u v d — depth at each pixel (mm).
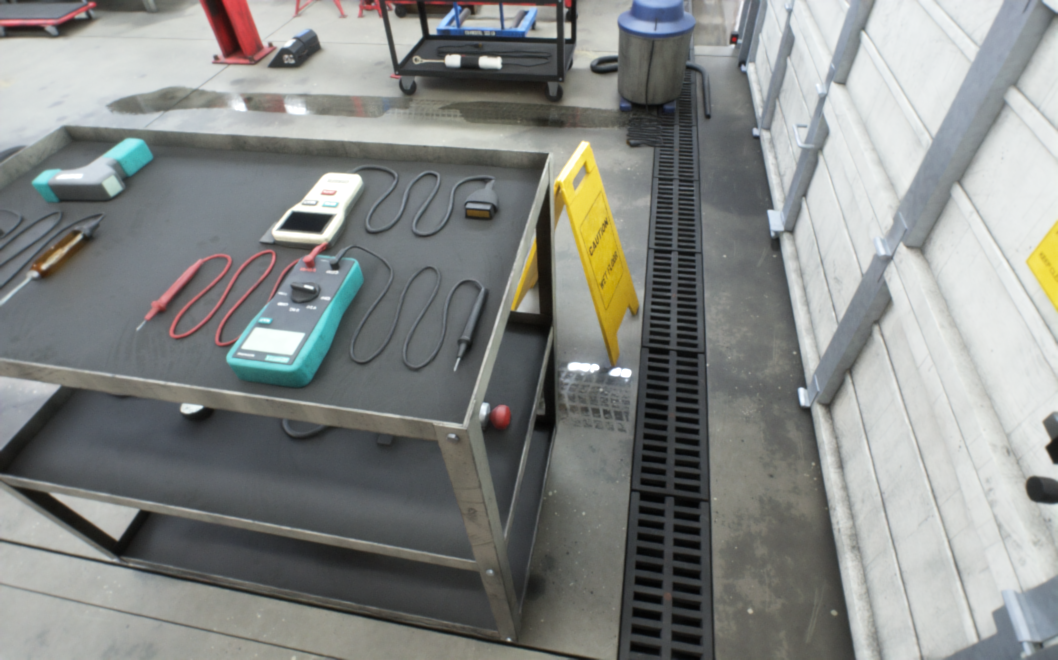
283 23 3966
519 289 1644
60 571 1323
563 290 1940
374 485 916
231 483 927
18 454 979
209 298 707
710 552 1322
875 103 1405
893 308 1204
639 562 1303
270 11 4165
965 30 1030
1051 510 717
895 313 1193
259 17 4078
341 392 597
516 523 1238
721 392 1620
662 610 1223
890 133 1303
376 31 3778
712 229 2148
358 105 2998
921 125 1148
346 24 3899
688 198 2299
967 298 944
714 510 1376
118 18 4196
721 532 1337
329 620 1231
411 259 746
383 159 930
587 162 1473
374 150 920
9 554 1356
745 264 2002
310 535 839
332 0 4035
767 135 2520
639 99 2796
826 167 1719
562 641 1187
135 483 932
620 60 2758
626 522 1363
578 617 1219
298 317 628
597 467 1469
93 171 865
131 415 1030
